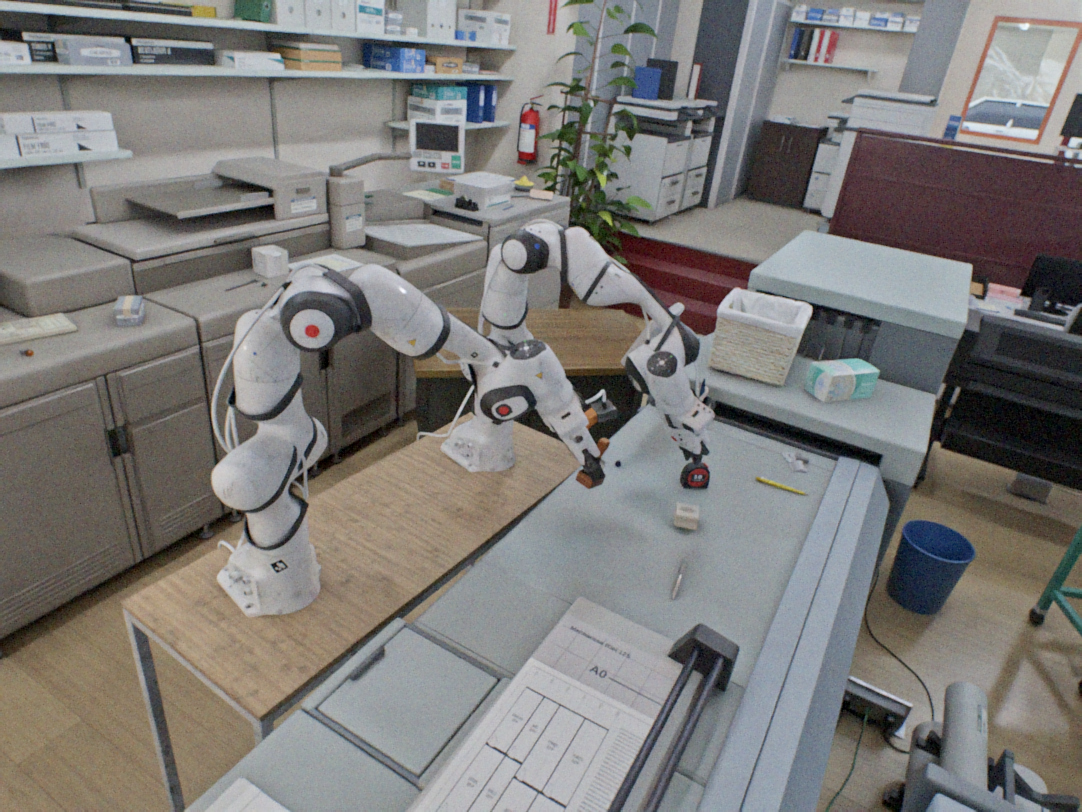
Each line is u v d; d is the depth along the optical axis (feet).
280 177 10.395
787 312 7.681
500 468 6.539
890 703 8.147
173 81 11.653
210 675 4.255
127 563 8.815
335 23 12.785
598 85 20.428
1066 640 9.869
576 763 3.548
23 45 8.842
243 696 4.150
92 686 7.650
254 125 13.217
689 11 23.486
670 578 4.973
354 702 3.816
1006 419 12.586
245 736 7.313
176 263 9.374
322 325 3.719
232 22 11.013
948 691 7.189
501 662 4.159
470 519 5.860
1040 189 15.930
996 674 9.163
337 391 11.218
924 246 17.462
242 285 9.755
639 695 3.960
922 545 10.435
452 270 12.955
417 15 14.829
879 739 8.083
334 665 4.490
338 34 12.825
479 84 17.672
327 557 5.277
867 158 17.420
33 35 9.164
